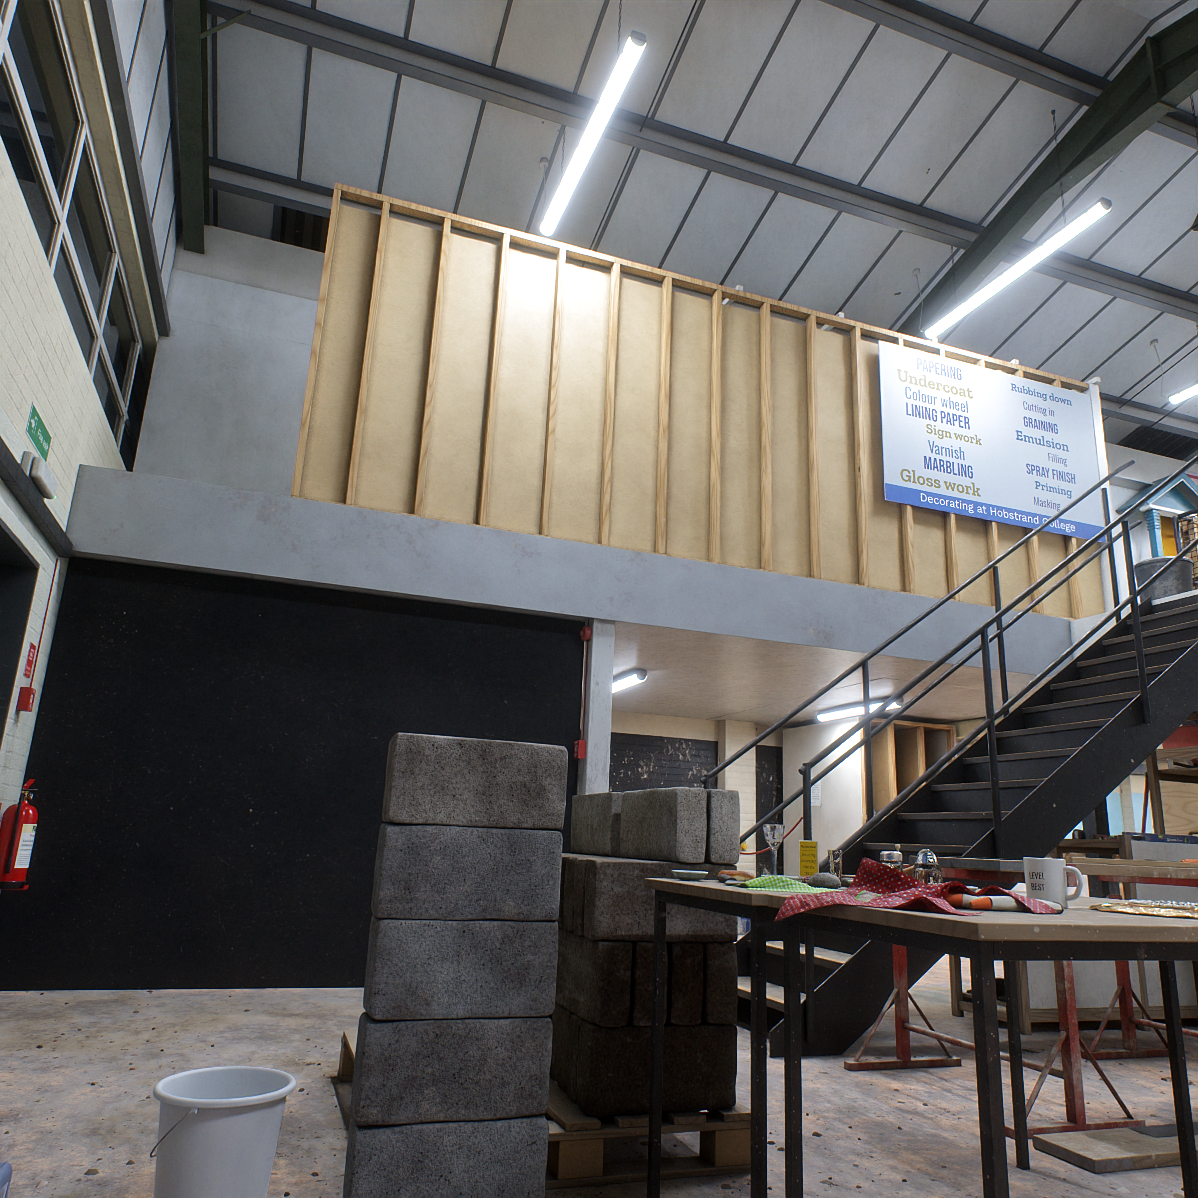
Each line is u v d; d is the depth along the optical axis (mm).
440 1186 1990
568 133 6732
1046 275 7955
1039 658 6963
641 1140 2642
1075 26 6206
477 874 2171
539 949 2181
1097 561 7584
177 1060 3294
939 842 5009
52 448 4377
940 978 6428
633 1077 2412
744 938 4846
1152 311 8582
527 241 6321
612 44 6173
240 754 5051
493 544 5642
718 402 6533
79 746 4791
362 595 5490
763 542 6426
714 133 6782
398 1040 2029
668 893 2318
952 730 9496
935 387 7292
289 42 6069
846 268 7965
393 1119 1989
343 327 5757
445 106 6507
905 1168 2507
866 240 7708
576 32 6094
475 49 6161
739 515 6460
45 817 4665
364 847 5162
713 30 6121
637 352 6483
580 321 6378
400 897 2101
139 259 5727
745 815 10087
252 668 5178
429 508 5675
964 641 4575
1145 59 6209
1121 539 9742
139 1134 2502
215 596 5199
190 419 6664
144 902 4729
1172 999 2191
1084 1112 2914
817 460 6721
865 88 6528
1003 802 4941
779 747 10620
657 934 2353
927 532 7022
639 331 6531
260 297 7064
